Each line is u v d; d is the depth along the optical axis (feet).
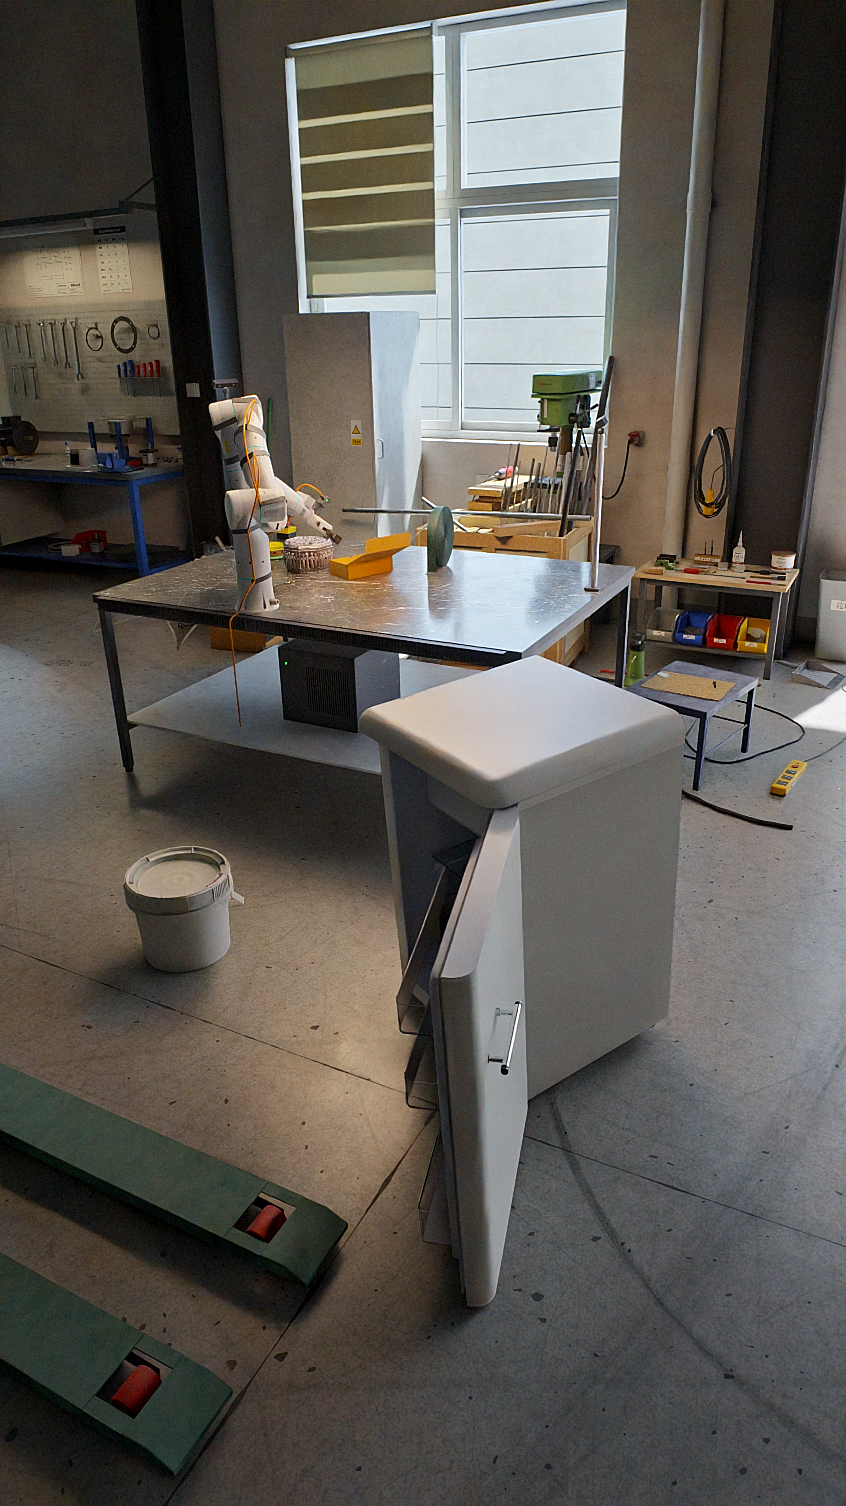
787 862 10.896
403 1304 6.020
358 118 18.393
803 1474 5.027
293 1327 5.884
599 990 7.556
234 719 13.120
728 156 15.740
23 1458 5.160
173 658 17.994
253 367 21.332
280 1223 6.426
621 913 7.375
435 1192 6.481
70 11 20.039
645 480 18.404
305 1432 5.297
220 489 22.359
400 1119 7.463
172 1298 6.071
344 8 17.555
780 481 16.841
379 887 10.566
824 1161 6.989
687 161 16.039
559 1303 6.006
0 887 10.668
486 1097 5.367
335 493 19.222
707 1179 6.871
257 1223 6.368
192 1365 5.446
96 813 12.279
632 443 17.869
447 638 10.346
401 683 14.319
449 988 4.857
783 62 14.484
